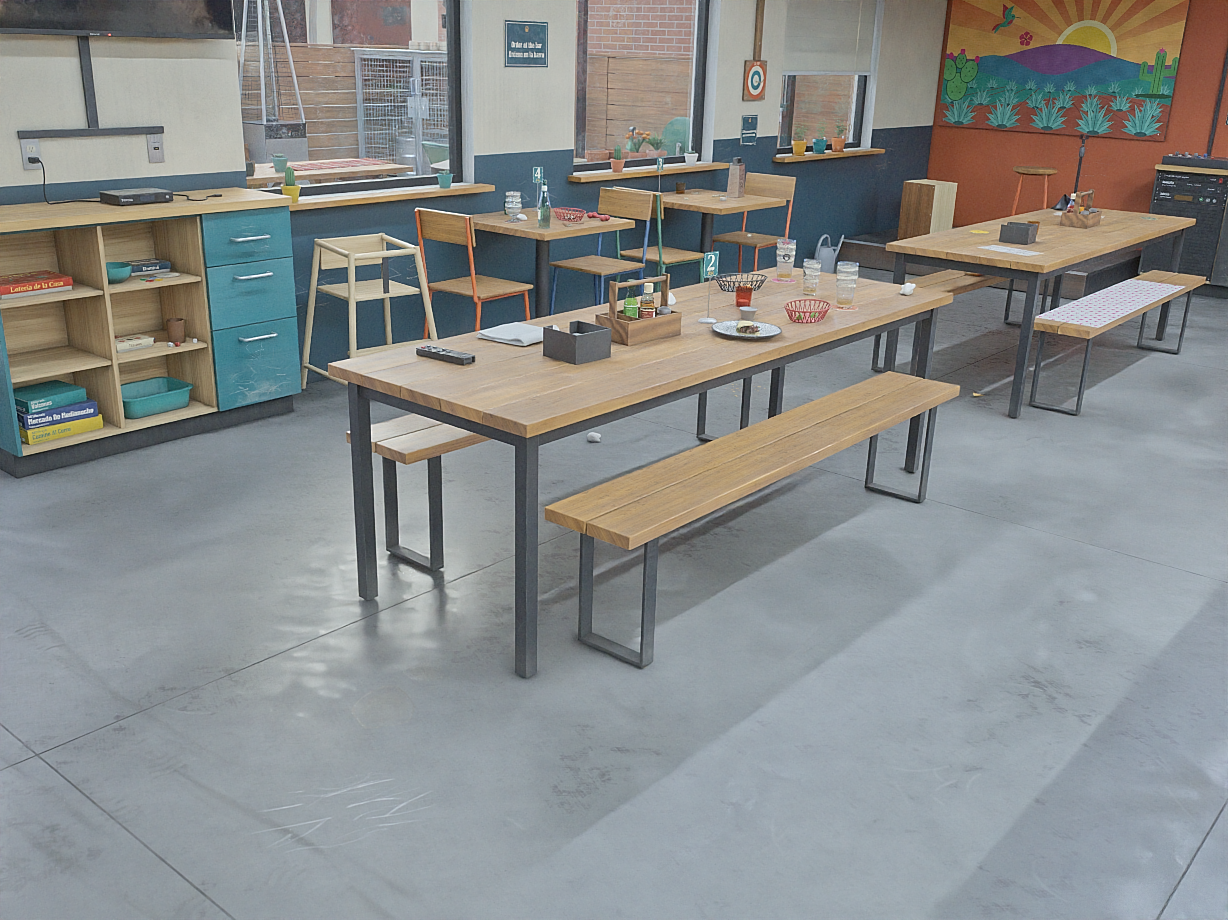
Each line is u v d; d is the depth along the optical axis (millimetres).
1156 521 4407
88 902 2317
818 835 2583
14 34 4389
